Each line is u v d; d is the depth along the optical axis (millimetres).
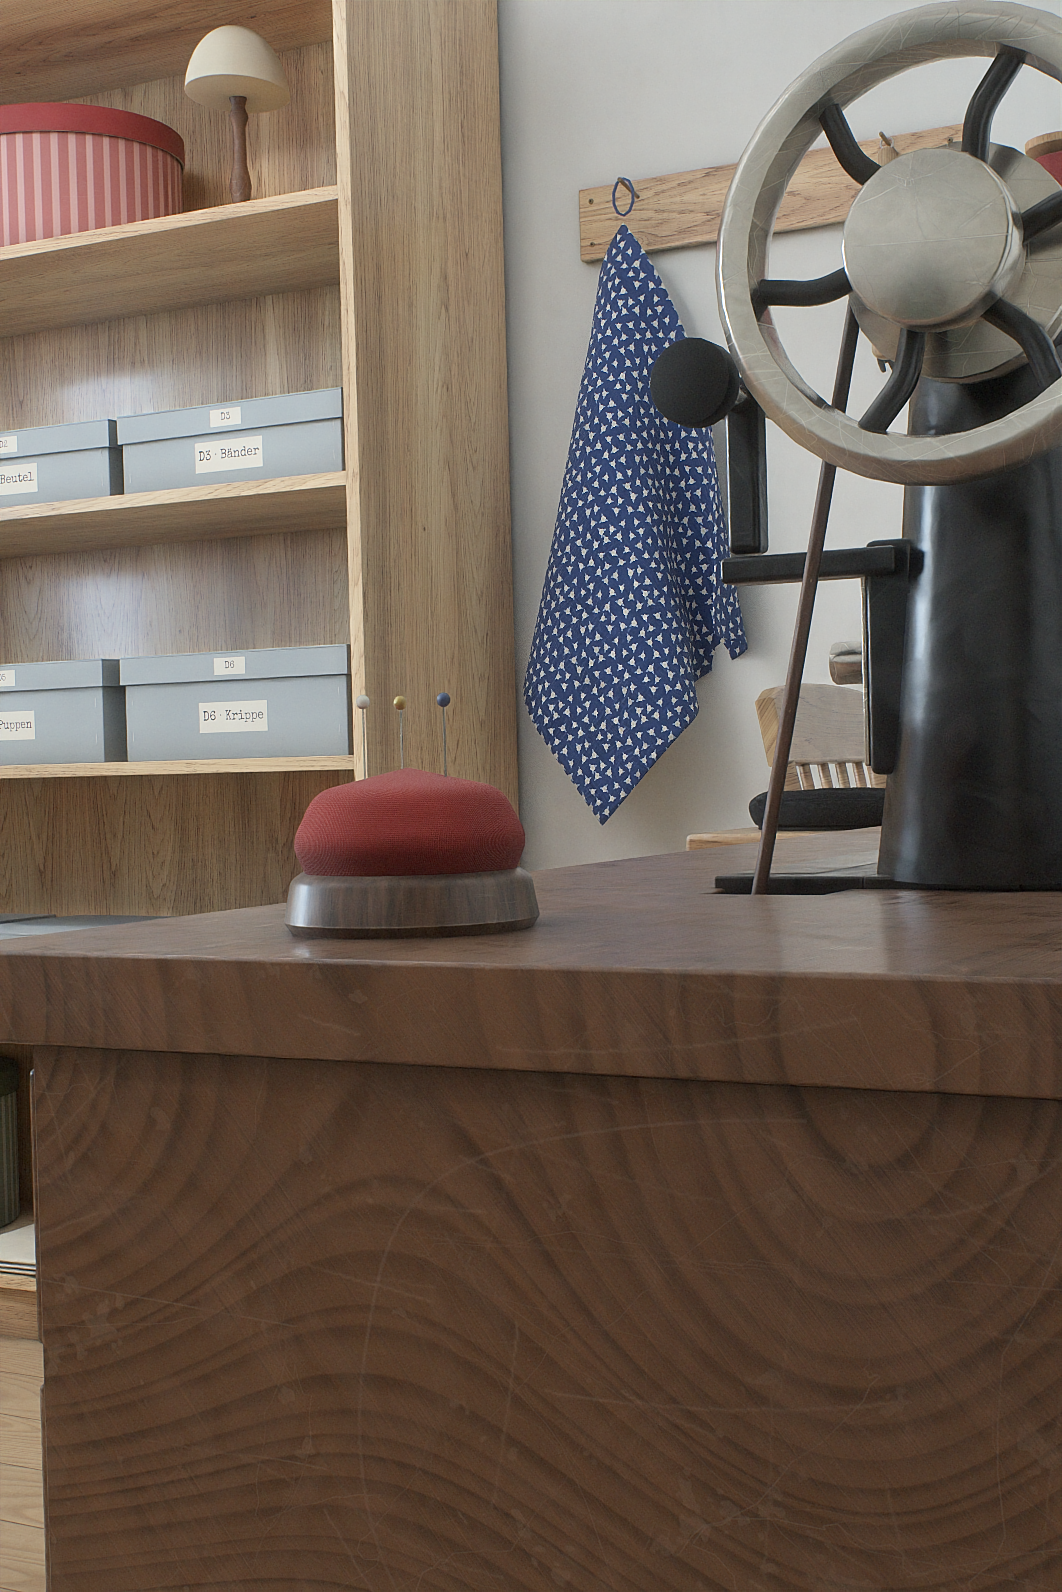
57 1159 525
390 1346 479
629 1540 451
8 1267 2908
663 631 2705
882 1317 422
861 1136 423
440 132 2763
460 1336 470
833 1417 428
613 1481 452
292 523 2982
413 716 2680
